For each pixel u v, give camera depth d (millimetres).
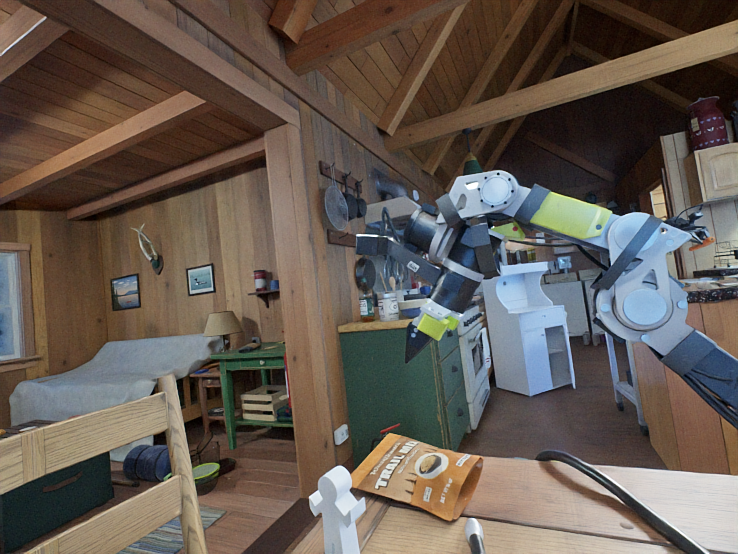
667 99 5841
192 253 3833
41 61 1922
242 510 1942
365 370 2202
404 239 500
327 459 1964
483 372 3128
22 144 2726
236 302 3565
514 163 6964
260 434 3086
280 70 2044
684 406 1640
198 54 1513
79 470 2080
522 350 3239
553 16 5345
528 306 3857
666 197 4018
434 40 3193
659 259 359
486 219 438
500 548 429
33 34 1578
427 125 3375
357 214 2710
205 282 3738
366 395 2198
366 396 2198
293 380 2026
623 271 370
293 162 2051
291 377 2032
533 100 2993
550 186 6699
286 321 2049
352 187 2710
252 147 3043
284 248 2059
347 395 2254
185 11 1494
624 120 6222
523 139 6900
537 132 6798
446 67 3818
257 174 3463
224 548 1646
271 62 1975
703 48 2535
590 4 5216
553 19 5344
